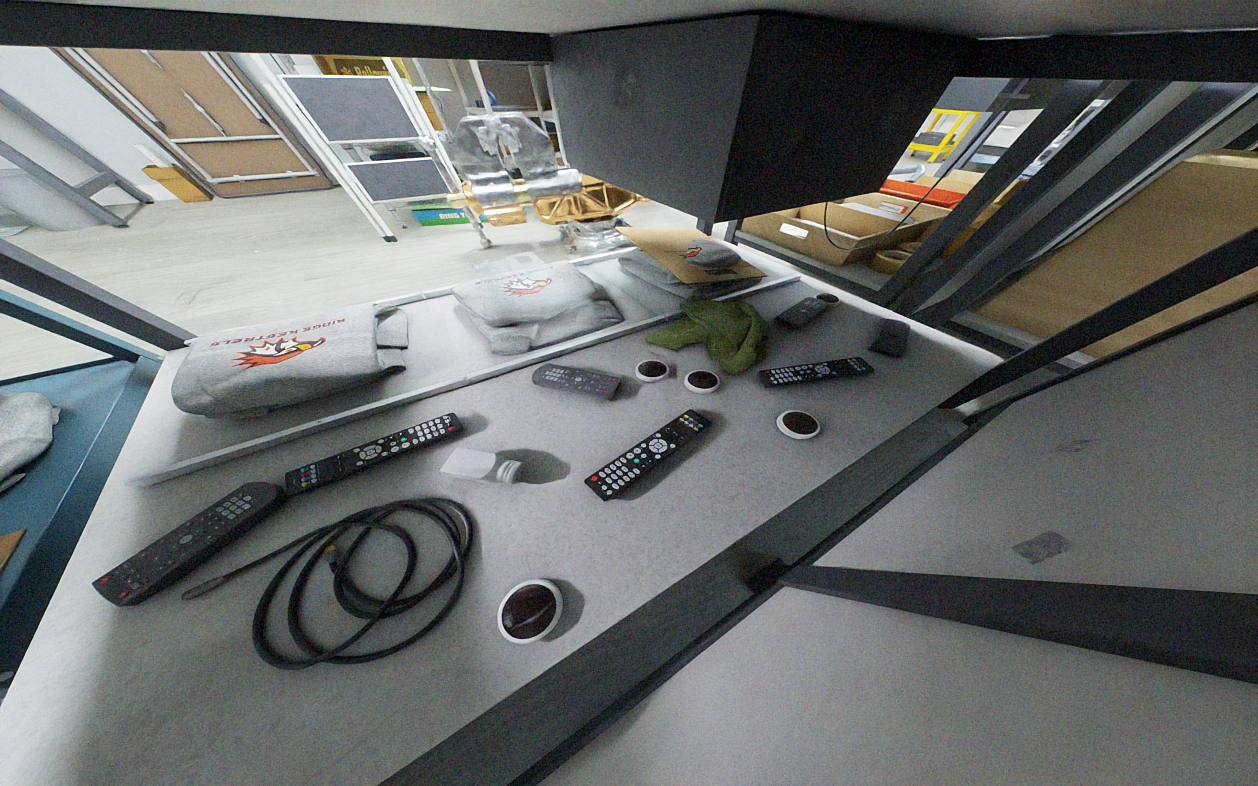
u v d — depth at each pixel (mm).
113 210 1748
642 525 407
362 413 517
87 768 261
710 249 890
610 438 503
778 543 559
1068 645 142
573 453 482
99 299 539
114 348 621
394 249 1432
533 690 422
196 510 412
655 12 334
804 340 696
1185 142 854
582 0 284
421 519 408
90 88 1527
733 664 302
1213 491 175
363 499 426
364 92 1155
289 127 1908
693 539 396
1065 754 109
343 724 280
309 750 269
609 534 399
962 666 162
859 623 248
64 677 299
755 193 482
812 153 474
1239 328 360
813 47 350
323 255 1376
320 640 321
